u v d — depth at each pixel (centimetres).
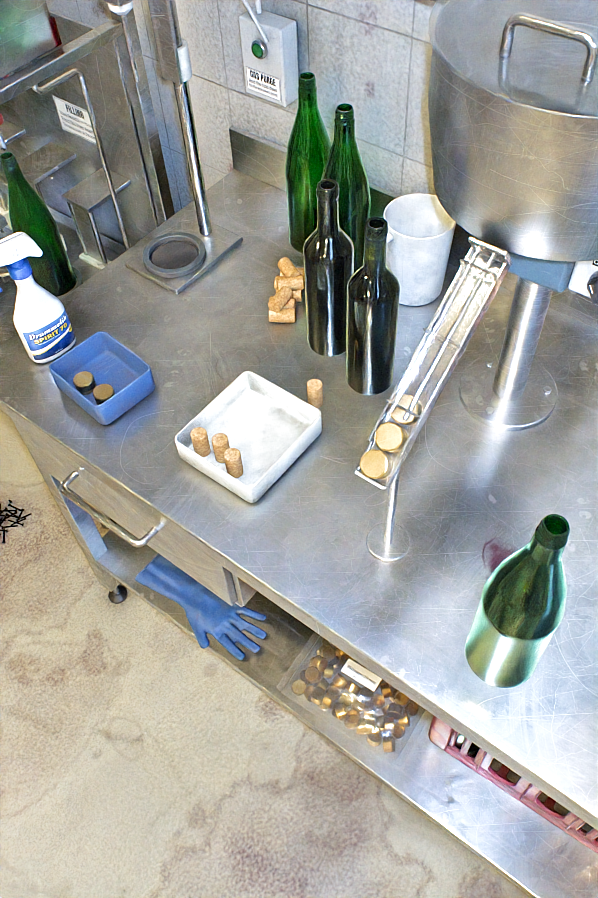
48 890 159.0
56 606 196.5
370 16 120.1
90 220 163.2
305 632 166.0
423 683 95.1
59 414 122.6
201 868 160.4
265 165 152.7
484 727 91.8
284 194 153.8
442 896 155.8
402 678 95.6
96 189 163.8
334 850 161.4
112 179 165.7
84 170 174.4
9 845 164.3
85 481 128.1
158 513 111.8
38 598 198.0
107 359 128.8
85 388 123.1
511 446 115.6
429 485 112.1
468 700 93.7
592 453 114.3
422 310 133.2
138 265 141.2
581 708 92.6
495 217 79.1
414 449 116.0
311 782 169.4
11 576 202.0
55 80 138.0
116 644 189.9
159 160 158.5
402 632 99.1
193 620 167.8
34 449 134.9
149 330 132.8
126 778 171.4
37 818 167.2
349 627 99.8
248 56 130.8
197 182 136.1
